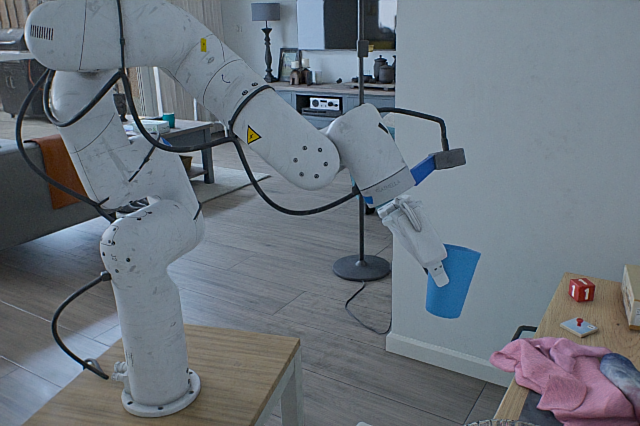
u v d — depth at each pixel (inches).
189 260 111.83
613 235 59.82
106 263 32.16
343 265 105.71
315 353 79.59
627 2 53.15
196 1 217.49
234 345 41.88
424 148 68.39
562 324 50.05
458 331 73.31
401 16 65.14
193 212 35.19
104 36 26.69
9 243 104.88
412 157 69.59
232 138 29.63
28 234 107.65
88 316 91.39
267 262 109.93
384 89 184.36
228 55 29.60
